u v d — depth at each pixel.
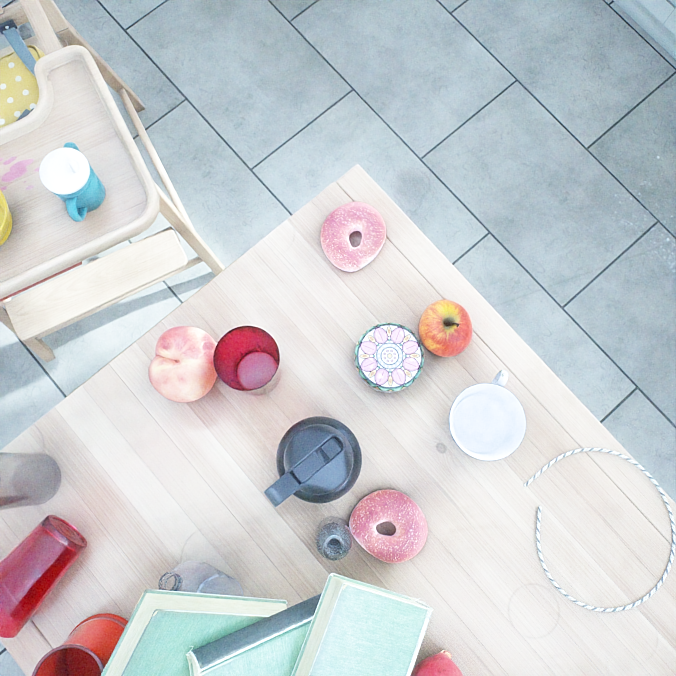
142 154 1.859
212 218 1.828
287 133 1.882
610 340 1.791
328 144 1.880
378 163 1.872
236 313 0.847
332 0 1.969
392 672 0.699
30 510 0.794
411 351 0.802
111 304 1.649
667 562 0.801
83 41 1.394
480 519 0.805
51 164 0.941
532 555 0.799
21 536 0.788
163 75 1.907
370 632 0.686
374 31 1.953
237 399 0.826
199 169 1.854
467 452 0.756
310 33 1.946
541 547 0.801
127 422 0.817
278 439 0.817
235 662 0.642
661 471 1.726
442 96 1.917
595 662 0.777
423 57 1.940
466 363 0.842
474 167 1.877
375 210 0.856
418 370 0.798
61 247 1.016
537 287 1.814
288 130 1.884
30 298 1.451
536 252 1.833
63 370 1.736
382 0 1.973
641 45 1.966
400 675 0.704
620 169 1.889
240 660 0.645
